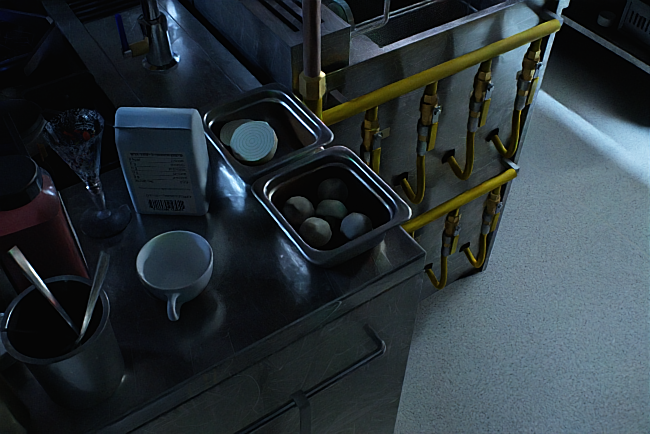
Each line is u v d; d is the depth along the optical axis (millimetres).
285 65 1102
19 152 1002
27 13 1244
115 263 877
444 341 1841
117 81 1160
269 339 802
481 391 1736
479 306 1924
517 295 1952
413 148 1414
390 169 1415
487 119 1511
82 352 659
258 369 832
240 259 884
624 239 2107
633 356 1810
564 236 2114
